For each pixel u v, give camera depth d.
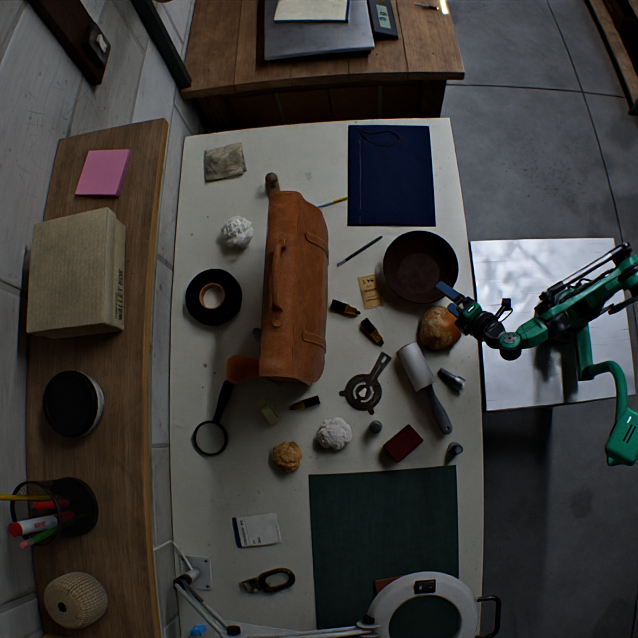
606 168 2.061
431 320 1.137
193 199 1.322
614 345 1.223
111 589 0.574
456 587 0.755
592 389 1.206
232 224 1.230
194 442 1.173
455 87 2.215
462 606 0.742
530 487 1.817
